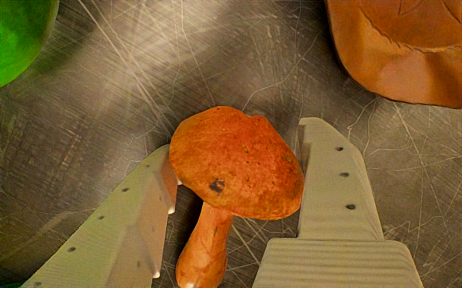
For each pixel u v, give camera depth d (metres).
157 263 0.084
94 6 0.101
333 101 0.115
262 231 0.127
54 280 0.065
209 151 0.089
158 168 0.094
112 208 0.082
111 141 0.113
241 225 0.125
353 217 0.064
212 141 0.091
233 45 0.108
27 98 0.106
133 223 0.076
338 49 0.100
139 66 0.107
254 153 0.092
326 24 0.108
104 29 0.103
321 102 0.115
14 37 0.068
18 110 0.107
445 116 0.121
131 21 0.103
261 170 0.090
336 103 0.116
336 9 0.098
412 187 0.128
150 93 0.110
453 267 0.142
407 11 0.108
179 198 0.120
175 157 0.091
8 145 0.110
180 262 0.114
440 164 0.126
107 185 0.117
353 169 0.076
